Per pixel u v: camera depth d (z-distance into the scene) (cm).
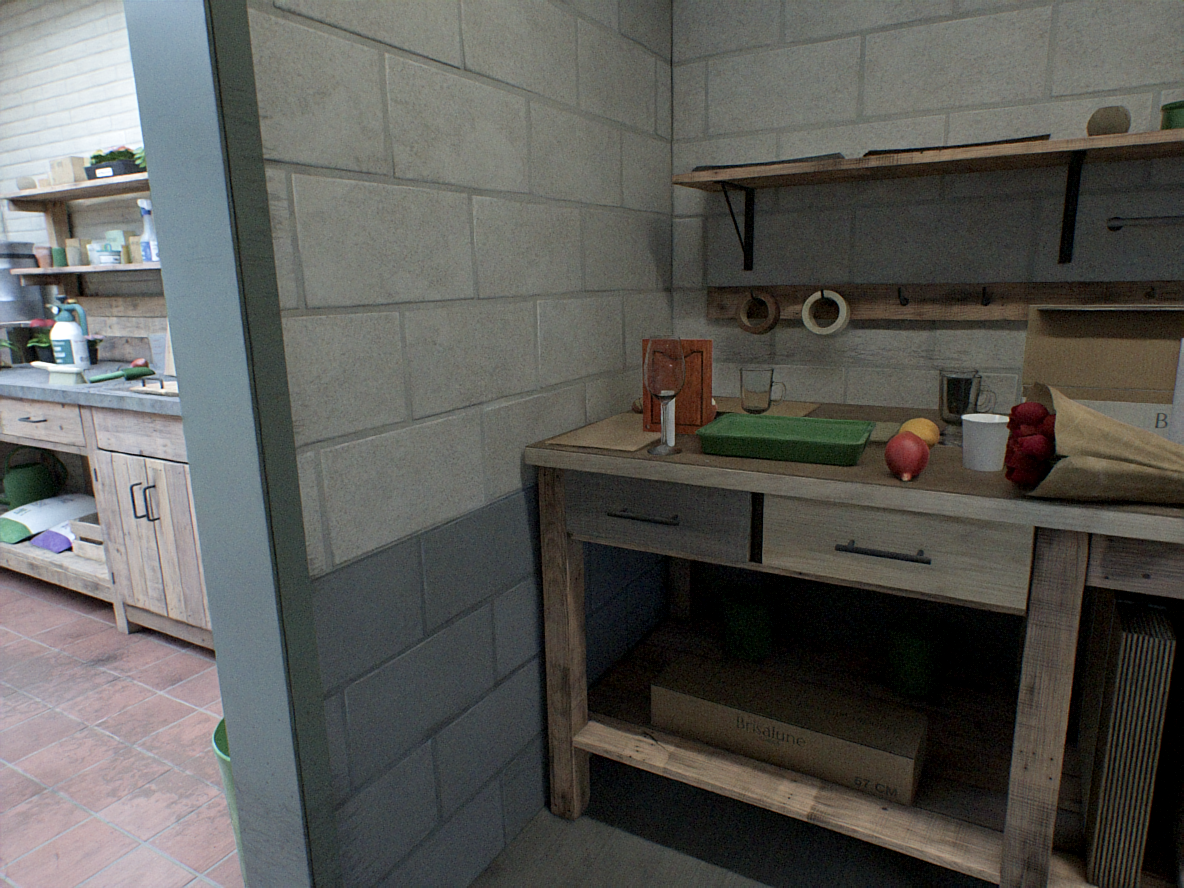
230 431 107.9
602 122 179.9
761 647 207.1
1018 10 168.6
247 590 113.5
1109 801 126.0
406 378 131.1
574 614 169.6
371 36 117.7
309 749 118.4
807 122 194.5
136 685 245.1
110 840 176.7
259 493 107.5
